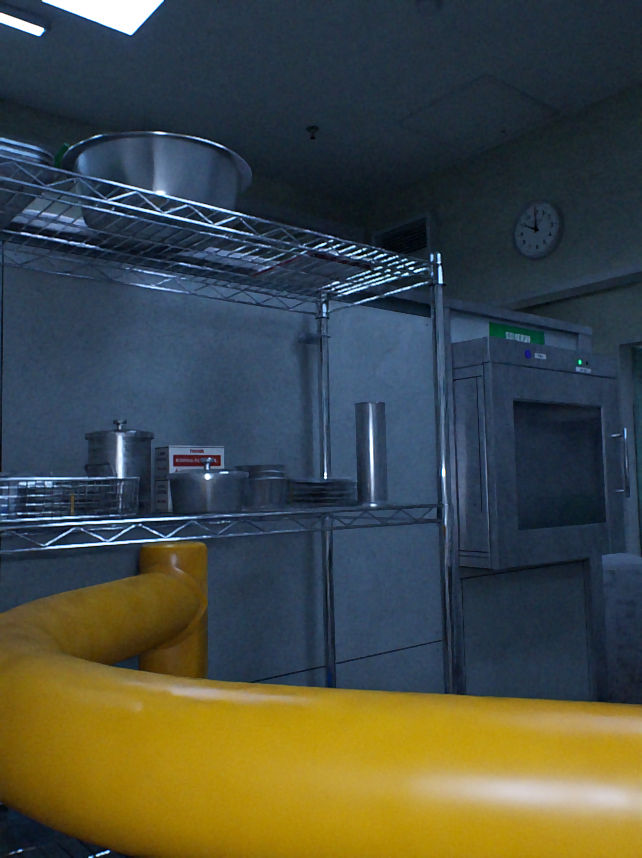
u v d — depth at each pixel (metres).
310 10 2.984
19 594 1.254
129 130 3.948
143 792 0.319
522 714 0.306
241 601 1.525
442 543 1.352
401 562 1.818
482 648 1.983
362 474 1.358
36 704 0.370
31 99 3.613
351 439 1.745
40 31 3.012
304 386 1.669
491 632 2.010
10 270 1.283
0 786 0.372
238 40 3.174
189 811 0.311
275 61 3.337
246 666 1.522
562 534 2.022
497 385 1.891
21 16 2.945
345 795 0.295
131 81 3.474
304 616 1.623
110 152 1.109
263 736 0.315
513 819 0.278
